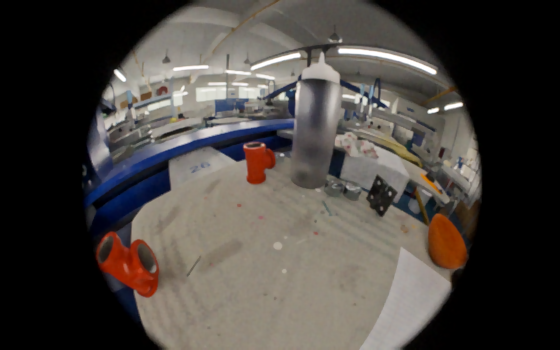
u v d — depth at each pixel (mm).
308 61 1152
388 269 106
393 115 818
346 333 55
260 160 239
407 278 84
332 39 1921
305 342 54
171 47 1492
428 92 2179
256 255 135
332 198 233
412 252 114
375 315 62
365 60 2481
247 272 116
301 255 138
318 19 1406
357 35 1612
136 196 341
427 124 2961
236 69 6169
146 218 143
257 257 133
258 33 1932
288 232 167
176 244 125
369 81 4909
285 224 179
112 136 351
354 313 72
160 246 113
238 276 111
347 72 5176
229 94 8492
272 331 65
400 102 3691
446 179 1958
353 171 549
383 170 439
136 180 375
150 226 133
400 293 71
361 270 114
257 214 192
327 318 74
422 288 59
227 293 92
